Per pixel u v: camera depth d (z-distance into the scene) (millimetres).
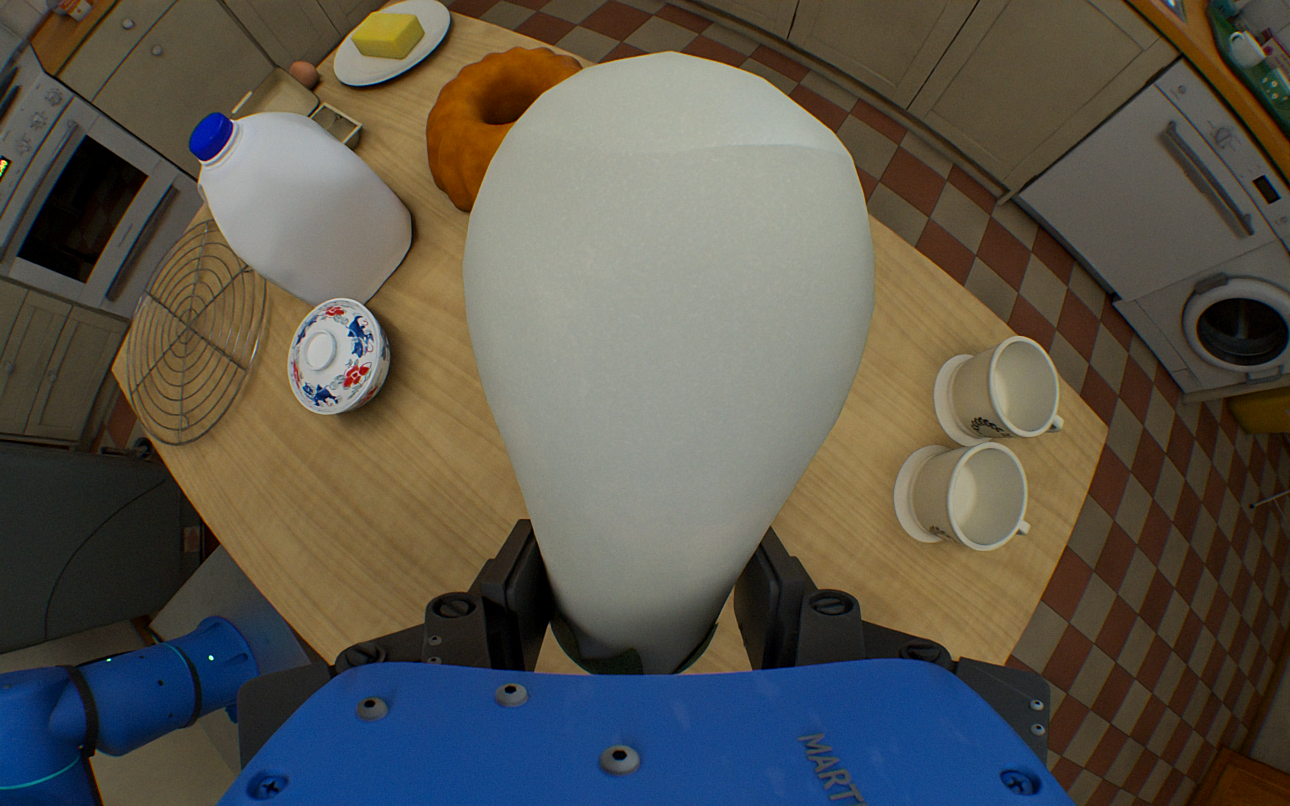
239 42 1023
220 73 1039
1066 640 1100
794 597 95
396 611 453
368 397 439
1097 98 743
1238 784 712
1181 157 661
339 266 425
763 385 62
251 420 487
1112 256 1079
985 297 1276
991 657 428
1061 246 1303
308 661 545
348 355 414
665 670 119
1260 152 461
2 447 489
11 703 170
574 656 121
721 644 444
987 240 1306
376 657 75
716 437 66
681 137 51
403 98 551
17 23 490
